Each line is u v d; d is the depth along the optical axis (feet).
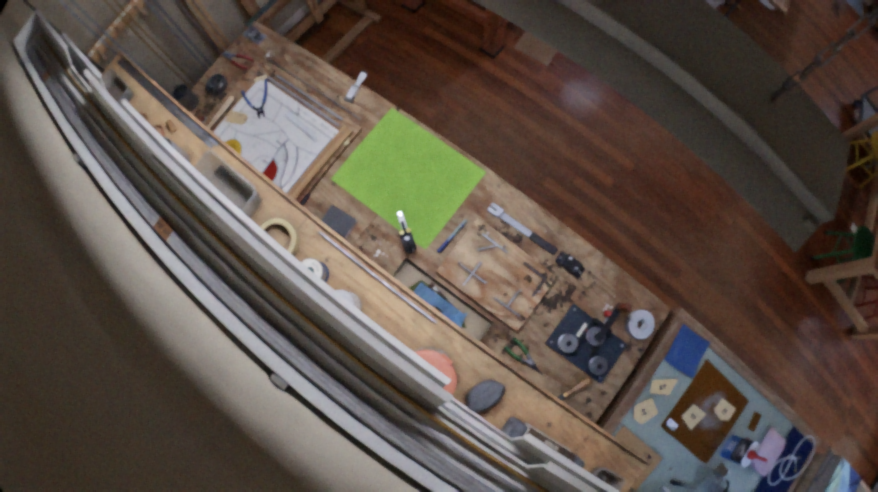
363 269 3.250
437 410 1.906
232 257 2.004
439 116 8.156
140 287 1.449
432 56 8.358
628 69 1.085
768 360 7.449
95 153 2.052
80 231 1.328
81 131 2.079
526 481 1.834
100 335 0.951
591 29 1.076
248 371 1.625
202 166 3.375
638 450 4.571
